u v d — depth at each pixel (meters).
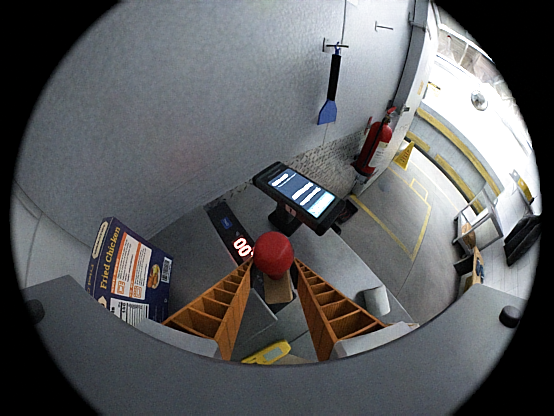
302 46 0.206
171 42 0.086
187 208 0.383
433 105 1.447
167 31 0.063
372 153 0.751
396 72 0.439
